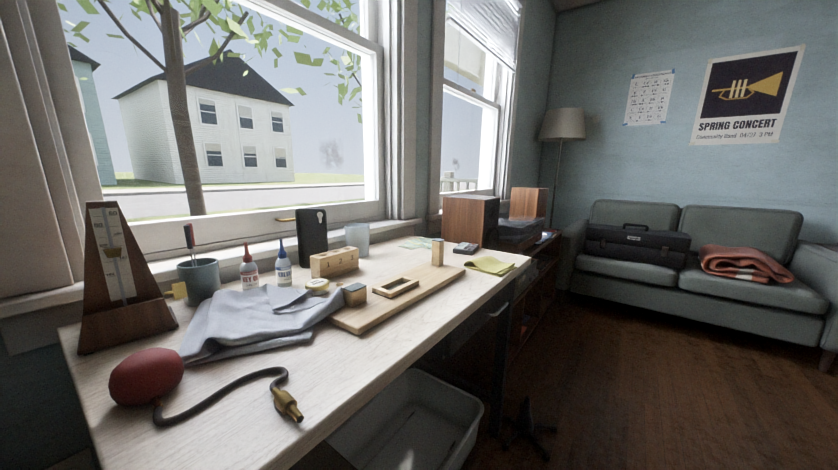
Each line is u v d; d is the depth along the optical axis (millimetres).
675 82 2317
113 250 454
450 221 1283
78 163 577
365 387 390
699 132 2287
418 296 634
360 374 412
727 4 2097
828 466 1077
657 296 1917
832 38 1874
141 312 479
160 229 691
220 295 585
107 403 356
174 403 357
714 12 2138
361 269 839
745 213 1983
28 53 480
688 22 2222
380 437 1140
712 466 1063
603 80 2579
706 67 2207
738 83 2129
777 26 1988
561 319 2086
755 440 1171
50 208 508
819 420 1276
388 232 1234
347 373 414
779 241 1908
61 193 527
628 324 2037
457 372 1389
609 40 2508
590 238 2124
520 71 2198
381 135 1222
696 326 2031
